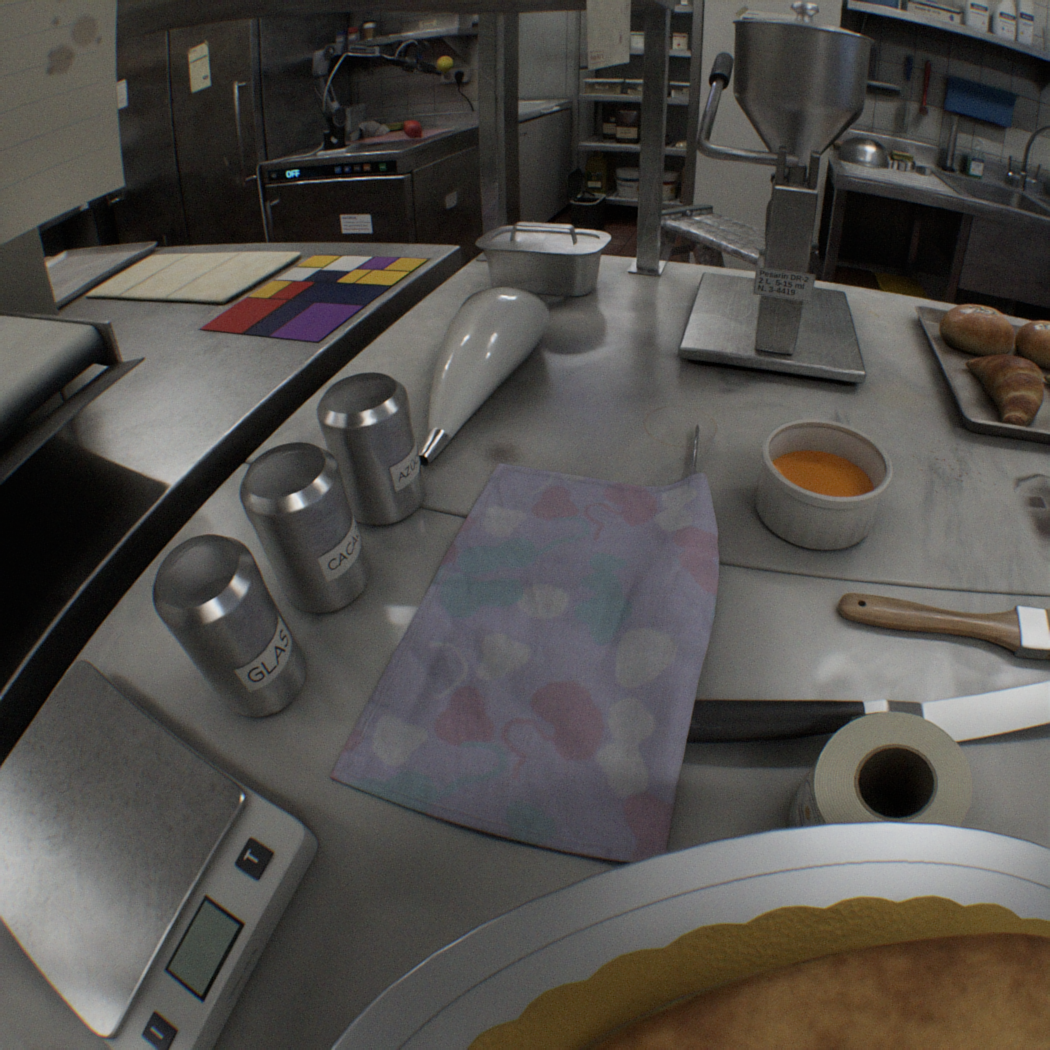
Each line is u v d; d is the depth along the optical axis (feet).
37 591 1.031
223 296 2.643
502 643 1.169
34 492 1.348
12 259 1.770
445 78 7.986
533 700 1.059
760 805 0.889
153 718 0.797
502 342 1.888
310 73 7.222
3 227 0.205
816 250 4.953
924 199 5.650
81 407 1.189
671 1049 0.240
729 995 0.281
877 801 0.874
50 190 0.237
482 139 2.719
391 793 0.861
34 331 1.424
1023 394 1.871
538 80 13.548
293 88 6.979
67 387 1.929
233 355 2.169
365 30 7.396
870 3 5.841
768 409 1.944
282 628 0.974
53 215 0.246
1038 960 0.247
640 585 1.230
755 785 0.924
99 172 0.277
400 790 0.870
